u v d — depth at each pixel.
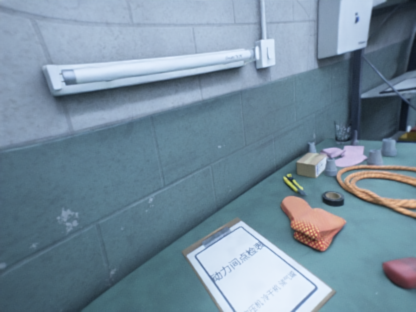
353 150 1.099
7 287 0.503
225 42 0.803
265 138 1.004
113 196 0.601
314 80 1.228
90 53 0.540
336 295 0.474
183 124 0.719
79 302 0.578
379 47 1.730
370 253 0.557
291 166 1.063
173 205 0.722
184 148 0.730
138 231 0.655
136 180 0.636
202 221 0.808
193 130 0.746
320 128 1.324
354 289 0.483
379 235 0.604
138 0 0.600
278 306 0.462
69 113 0.524
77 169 0.543
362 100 1.589
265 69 0.959
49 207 0.518
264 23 0.889
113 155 0.591
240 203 0.841
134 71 0.521
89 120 0.550
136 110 0.619
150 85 0.638
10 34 0.468
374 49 1.685
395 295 0.477
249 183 0.960
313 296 0.471
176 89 0.692
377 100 1.852
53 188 0.519
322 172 0.955
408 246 0.574
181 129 0.716
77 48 0.524
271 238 0.645
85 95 0.540
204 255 0.624
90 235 0.575
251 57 0.773
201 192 0.793
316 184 0.874
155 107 0.653
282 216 0.728
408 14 1.911
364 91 1.679
